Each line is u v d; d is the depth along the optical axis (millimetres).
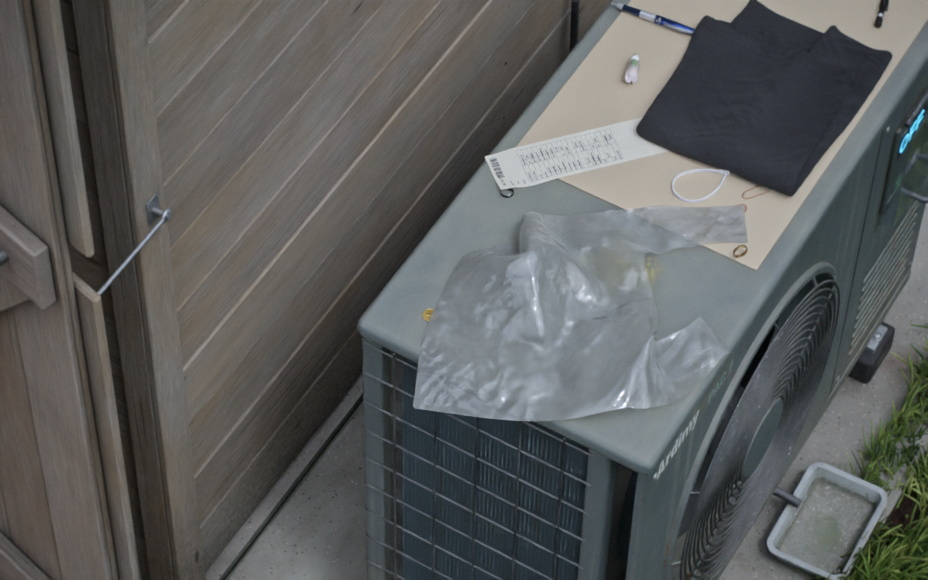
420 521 3561
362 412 4091
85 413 3121
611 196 3412
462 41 3909
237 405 3732
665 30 3595
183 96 3177
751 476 3648
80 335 3019
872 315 4020
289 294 3726
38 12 2624
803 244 3387
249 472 3874
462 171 4141
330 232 3765
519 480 3337
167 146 3195
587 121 3491
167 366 3434
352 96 3635
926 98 3646
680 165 3447
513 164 3443
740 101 3496
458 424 3347
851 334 3952
